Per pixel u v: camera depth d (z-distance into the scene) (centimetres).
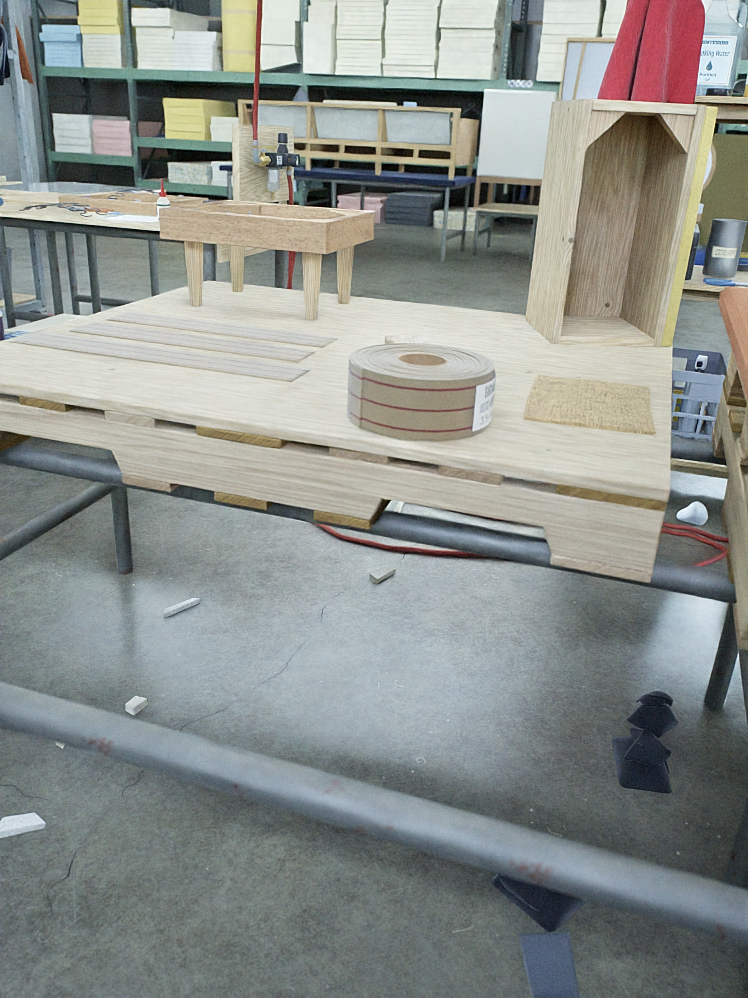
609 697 186.1
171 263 713.0
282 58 1045.6
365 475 119.3
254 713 175.6
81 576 224.3
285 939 127.3
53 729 81.9
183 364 148.0
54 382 135.3
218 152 1260.3
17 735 166.1
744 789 161.4
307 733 170.6
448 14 960.1
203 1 1735.4
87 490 204.4
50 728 82.0
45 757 160.8
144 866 138.5
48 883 134.6
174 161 1258.4
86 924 128.1
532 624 212.5
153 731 80.1
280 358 154.8
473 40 969.5
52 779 155.6
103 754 80.9
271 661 192.8
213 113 1138.7
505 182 812.4
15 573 224.2
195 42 1072.6
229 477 127.0
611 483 107.8
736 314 138.3
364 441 117.0
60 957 122.9
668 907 65.9
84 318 178.6
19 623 202.4
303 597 219.5
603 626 213.1
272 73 1059.3
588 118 158.5
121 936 126.5
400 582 229.1
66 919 128.7
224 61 1076.0
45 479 282.3
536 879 69.1
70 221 297.1
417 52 988.2
